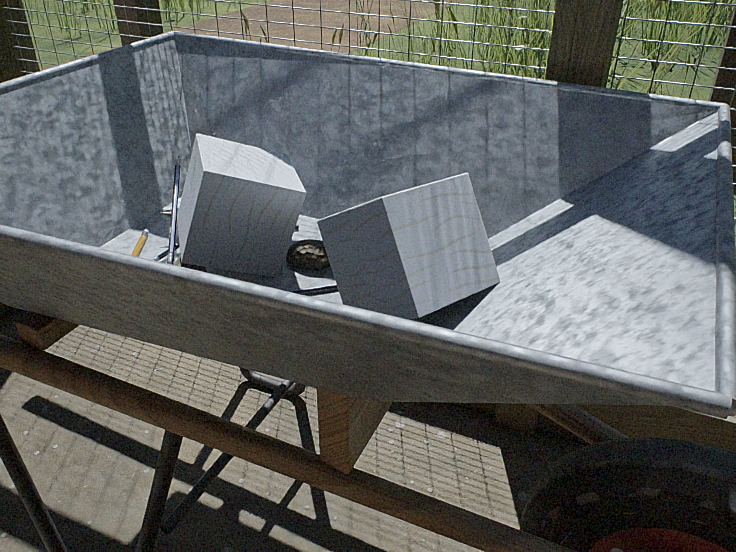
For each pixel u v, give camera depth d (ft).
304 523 3.380
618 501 2.302
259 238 2.543
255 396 4.184
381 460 3.738
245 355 1.988
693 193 1.948
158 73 3.355
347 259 2.237
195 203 2.404
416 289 2.032
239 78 3.327
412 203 2.063
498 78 2.802
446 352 1.340
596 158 2.630
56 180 2.770
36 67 5.707
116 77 3.136
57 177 2.776
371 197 3.003
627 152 2.586
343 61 3.101
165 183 3.238
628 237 1.947
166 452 2.447
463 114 2.860
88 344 4.630
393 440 3.868
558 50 2.794
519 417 3.885
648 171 2.343
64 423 3.978
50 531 2.969
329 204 3.084
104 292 1.828
